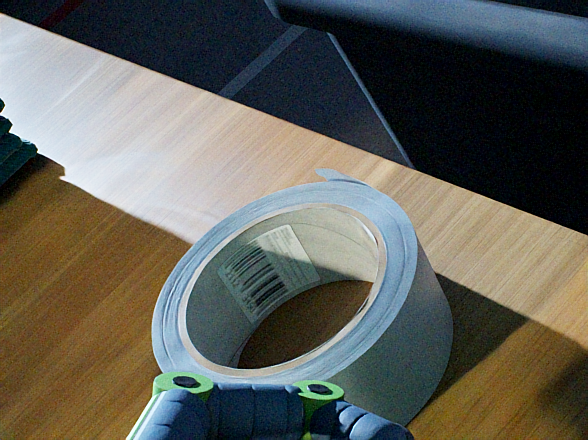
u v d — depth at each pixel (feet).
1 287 1.814
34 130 2.157
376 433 0.871
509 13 2.603
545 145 3.032
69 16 9.418
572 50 2.438
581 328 1.260
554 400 1.206
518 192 3.376
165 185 1.826
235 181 1.751
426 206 1.519
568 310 1.286
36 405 1.564
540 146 3.055
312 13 3.125
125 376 1.529
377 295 1.224
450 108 3.245
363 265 1.434
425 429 1.250
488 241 1.421
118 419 1.473
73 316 1.676
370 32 2.973
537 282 1.337
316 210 1.383
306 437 0.920
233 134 1.850
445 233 1.465
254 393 0.913
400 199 1.553
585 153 2.919
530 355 1.263
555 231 1.384
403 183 1.575
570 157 2.990
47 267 1.799
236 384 0.920
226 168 1.787
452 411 1.252
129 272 1.696
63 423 1.513
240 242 1.414
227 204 1.716
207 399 0.898
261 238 1.423
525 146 3.114
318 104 6.882
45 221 1.902
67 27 9.274
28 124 2.185
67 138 2.079
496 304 1.339
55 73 2.298
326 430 0.900
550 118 2.900
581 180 3.048
